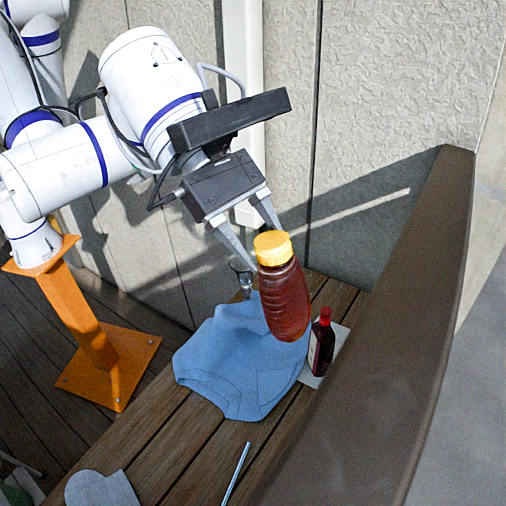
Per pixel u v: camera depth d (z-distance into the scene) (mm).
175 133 230
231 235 338
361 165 644
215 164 327
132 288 1751
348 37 482
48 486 989
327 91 574
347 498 124
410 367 175
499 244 3934
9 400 1250
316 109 618
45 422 1198
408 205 645
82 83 901
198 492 457
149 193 1096
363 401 160
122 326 1652
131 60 265
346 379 170
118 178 395
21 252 863
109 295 1829
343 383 168
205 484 468
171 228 1158
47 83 584
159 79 273
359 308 769
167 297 1553
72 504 411
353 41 483
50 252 927
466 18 365
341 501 123
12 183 274
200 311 1448
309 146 678
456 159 449
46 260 921
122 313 1723
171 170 334
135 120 294
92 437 1179
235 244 340
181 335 1621
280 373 623
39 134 305
